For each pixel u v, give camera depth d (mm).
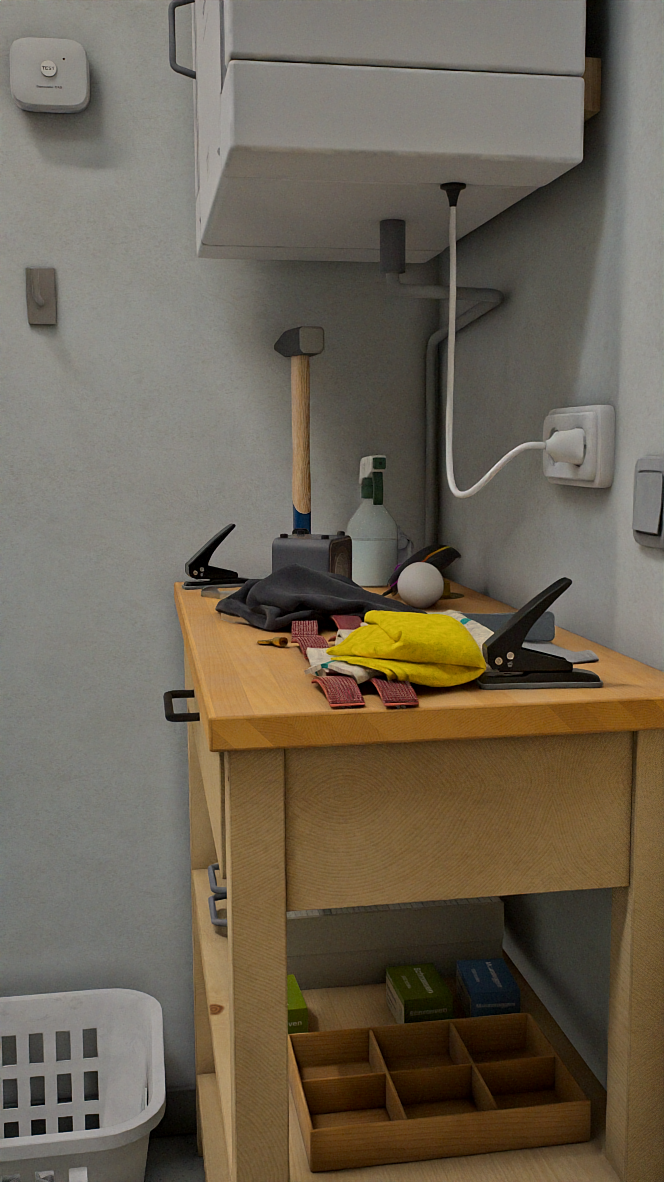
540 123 1085
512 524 1441
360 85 1053
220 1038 1236
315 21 1039
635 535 1061
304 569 1316
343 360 1745
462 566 1672
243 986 905
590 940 1222
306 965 1342
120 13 1631
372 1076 1094
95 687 1743
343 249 1577
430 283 1753
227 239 1493
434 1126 1020
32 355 1668
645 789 942
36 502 1695
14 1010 1735
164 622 1749
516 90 1078
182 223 1681
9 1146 1376
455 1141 1025
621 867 954
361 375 1753
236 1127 919
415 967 1308
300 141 1050
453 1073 1108
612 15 1102
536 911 1392
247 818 888
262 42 1034
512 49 1072
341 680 924
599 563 1170
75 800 1760
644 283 1049
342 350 1743
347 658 945
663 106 1002
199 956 1747
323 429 1753
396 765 910
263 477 1747
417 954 1364
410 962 1363
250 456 1740
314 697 928
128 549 1726
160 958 1814
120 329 1685
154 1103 1462
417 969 1303
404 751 910
